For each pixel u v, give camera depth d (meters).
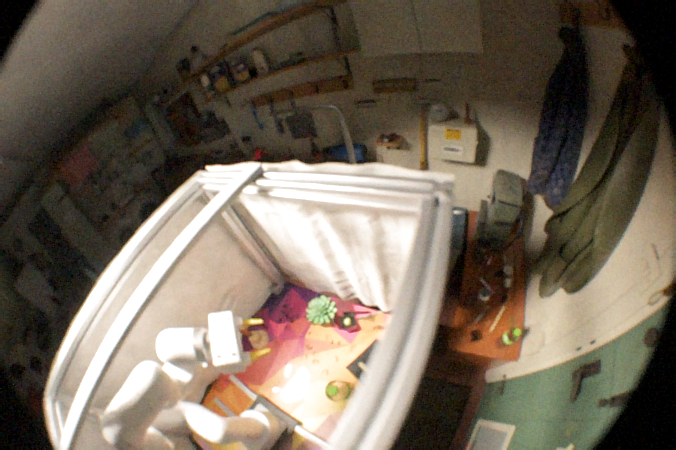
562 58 0.330
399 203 0.288
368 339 0.666
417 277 0.181
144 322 0.439
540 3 0.283
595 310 0.245
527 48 0.492
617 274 0.189
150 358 0.435
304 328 0.759
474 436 0.556
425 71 0.853
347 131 0.875
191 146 2.640
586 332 0.242
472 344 0.750
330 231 0.522
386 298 0.648
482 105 0.839
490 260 0.931
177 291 0.541
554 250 0.493
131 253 0.376
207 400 0.580
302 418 0.503
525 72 0.579
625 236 0.179
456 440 0.637
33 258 1.325
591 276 0.286
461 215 1.282
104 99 1.610
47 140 0.998
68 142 1.736
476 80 0.768
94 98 1.369
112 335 0.187
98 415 0.186
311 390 0.576
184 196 0.495
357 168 0.340
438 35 0.611
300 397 0.563
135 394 0.178
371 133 1.337
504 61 0.613
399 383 0.121
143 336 0.423
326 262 0.635
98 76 1.015
